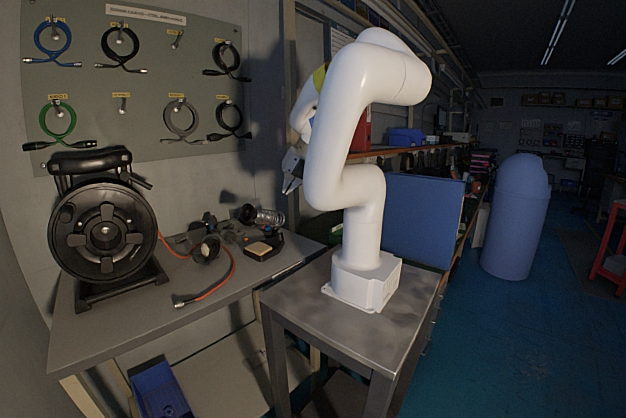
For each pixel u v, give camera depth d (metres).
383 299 0.430
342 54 0.271
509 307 1.340
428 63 2.493
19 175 0.454
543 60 3.578
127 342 0.342
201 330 0.949
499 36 3.158
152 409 0.634
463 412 0.763
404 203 0.814
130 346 0.346
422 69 0.305
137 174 0.698
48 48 0.438
